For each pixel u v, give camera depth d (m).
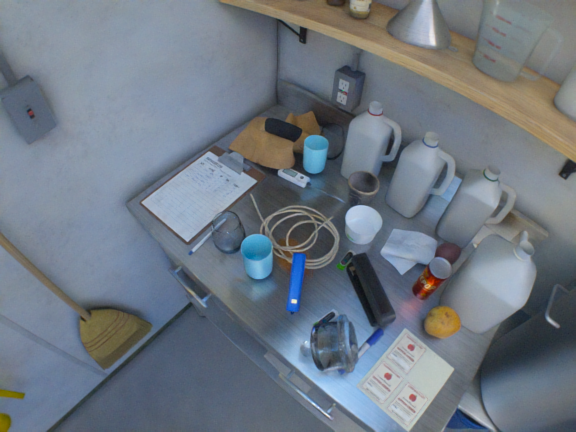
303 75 1.095
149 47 0.729
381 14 0.693
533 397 0.612
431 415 0.615
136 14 0.646
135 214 0.900
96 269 1.000
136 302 1.274
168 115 0.907
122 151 0.849
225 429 1.329
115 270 1.078
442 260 0.707
